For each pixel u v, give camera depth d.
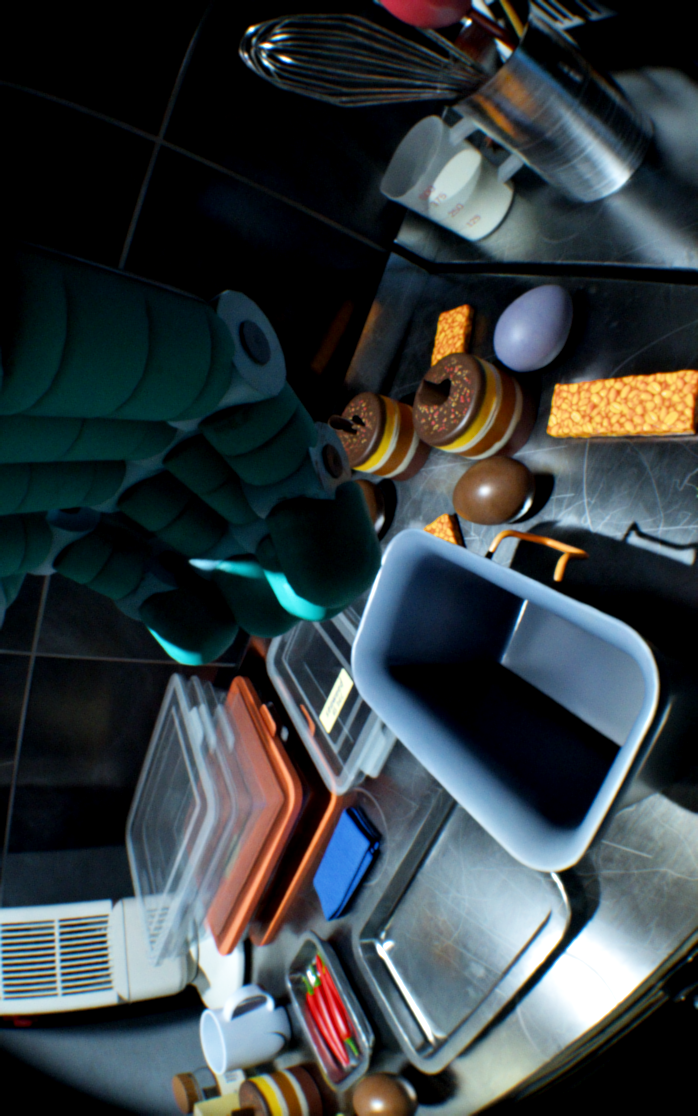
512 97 0.347
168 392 0.064
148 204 0.498
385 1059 0.470
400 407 0.564
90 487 0.106
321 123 0.527
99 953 0.679
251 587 0.130
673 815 0.313
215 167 0.508
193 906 0.799
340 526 0.090
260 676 0.796
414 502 0.588
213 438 0.082
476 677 0.428
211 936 0.759
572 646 0.395
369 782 0.575
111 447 0.086
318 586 0.091
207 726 0.822
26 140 0.430
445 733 0.333
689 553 0.336
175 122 0.474
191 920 0.775
